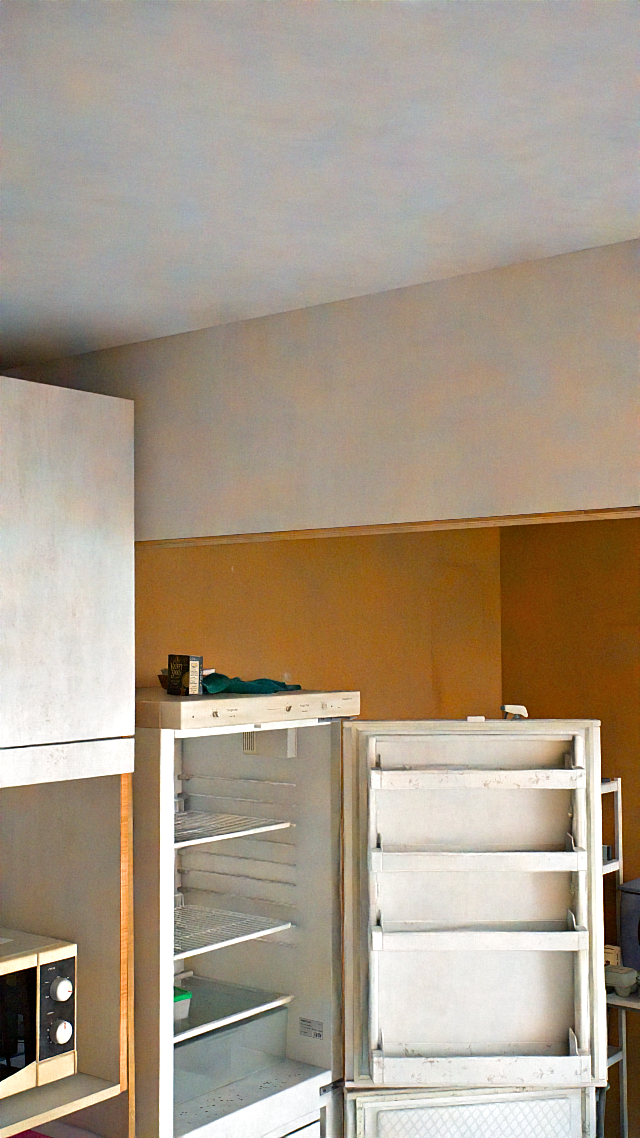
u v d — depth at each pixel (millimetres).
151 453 2525
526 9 1208
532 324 2011
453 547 4574
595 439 1936
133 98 1403
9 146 1538
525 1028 2909
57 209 1766
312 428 2276
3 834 2700
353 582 4091
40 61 1312
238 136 1511
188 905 3216
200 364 2453
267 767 3095
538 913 2924
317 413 2270
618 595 4527
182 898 3203
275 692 2910
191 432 2460
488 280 2065
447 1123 2918
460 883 2929
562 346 1977
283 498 2310
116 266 2039
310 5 1198
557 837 2934
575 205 1760
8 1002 2371
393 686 4243
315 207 1763
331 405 2252
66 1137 2539
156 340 2530
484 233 1880
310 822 3007
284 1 1190
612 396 1922
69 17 1219
